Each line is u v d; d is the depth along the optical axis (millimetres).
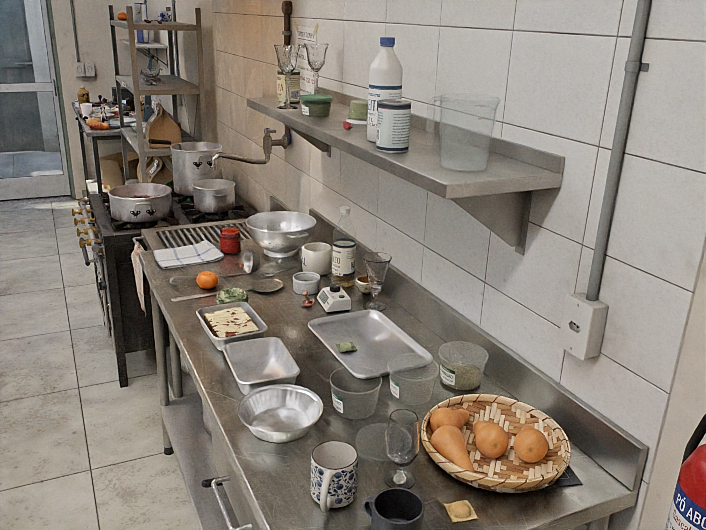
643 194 1191
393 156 1483
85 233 3150
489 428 1339
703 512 987
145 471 2635
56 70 5817
